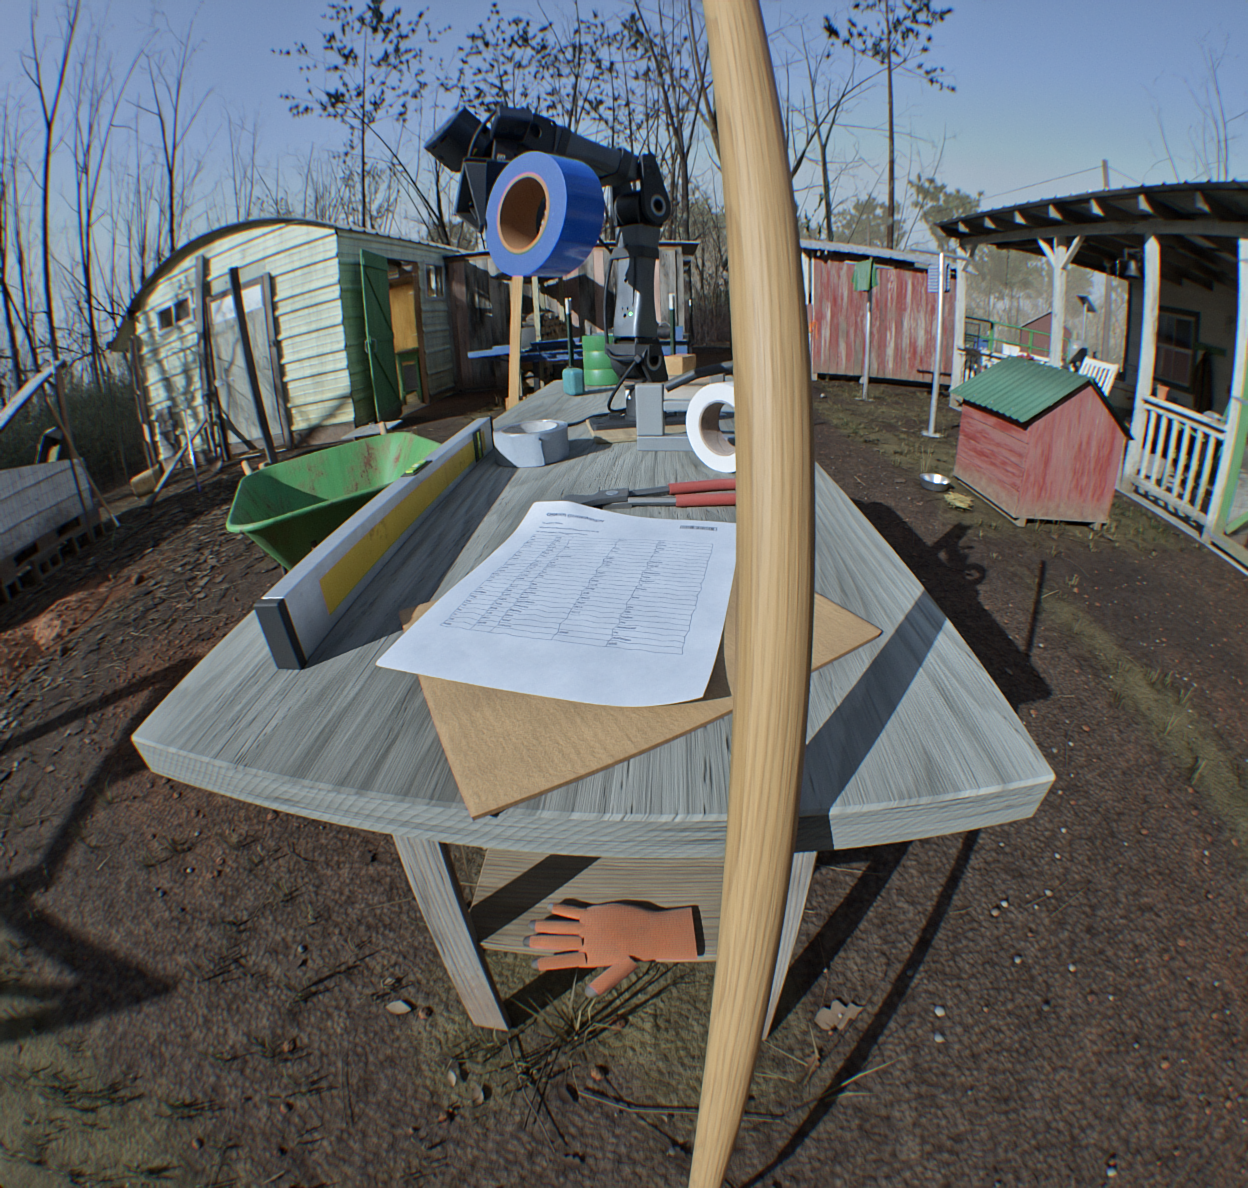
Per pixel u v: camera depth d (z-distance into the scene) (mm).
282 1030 588
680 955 586
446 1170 429
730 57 154
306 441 5207
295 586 325
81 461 2626
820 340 7513
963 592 1922
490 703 296
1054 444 2282
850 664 321
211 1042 510
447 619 378
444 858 551
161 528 3171
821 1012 681
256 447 5187
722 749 265
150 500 3815
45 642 1627
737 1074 219
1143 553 2197
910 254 7425
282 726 275
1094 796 968
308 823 1044
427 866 556
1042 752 1138
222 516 3232
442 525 555
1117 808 915
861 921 837
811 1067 541
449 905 575
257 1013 602
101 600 2065
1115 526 2555
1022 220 3605
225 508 3354
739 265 173
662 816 229
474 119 490
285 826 1024
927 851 955
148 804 987
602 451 798
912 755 248
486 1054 632
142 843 865
